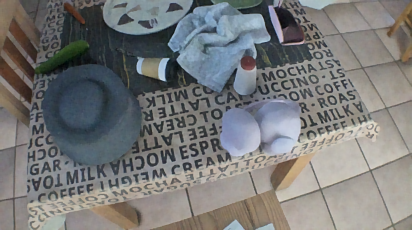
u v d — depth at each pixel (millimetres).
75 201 668
